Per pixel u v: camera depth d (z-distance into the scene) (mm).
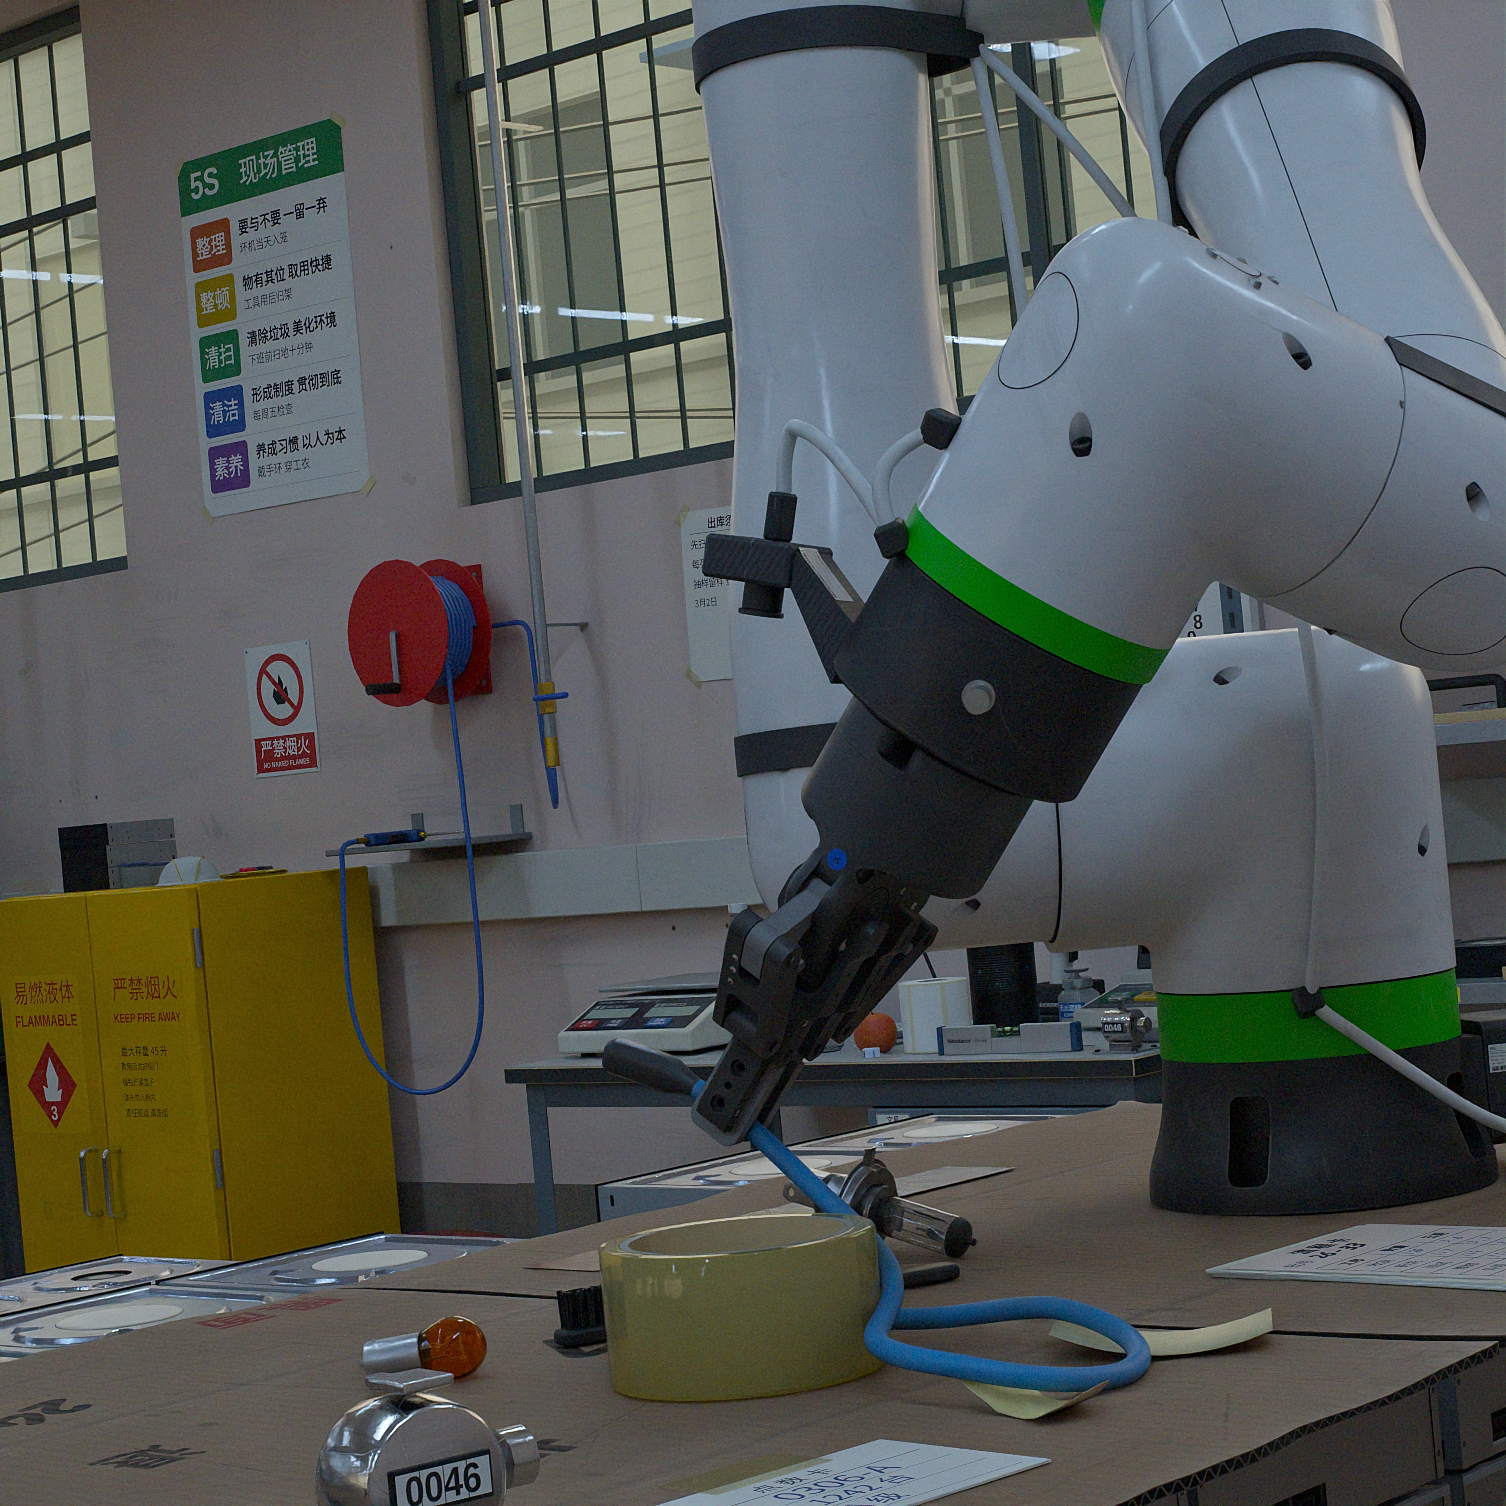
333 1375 1197
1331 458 1090
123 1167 5941
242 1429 1107
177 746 6578
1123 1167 1584
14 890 6977
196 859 5888
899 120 1418
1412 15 4624
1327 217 1226
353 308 6152
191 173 6451
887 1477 932
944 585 1097
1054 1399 1025
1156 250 1072
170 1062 5830
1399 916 1392
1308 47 1287
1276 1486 994
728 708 5571
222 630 6463
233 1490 1005
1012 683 1095
